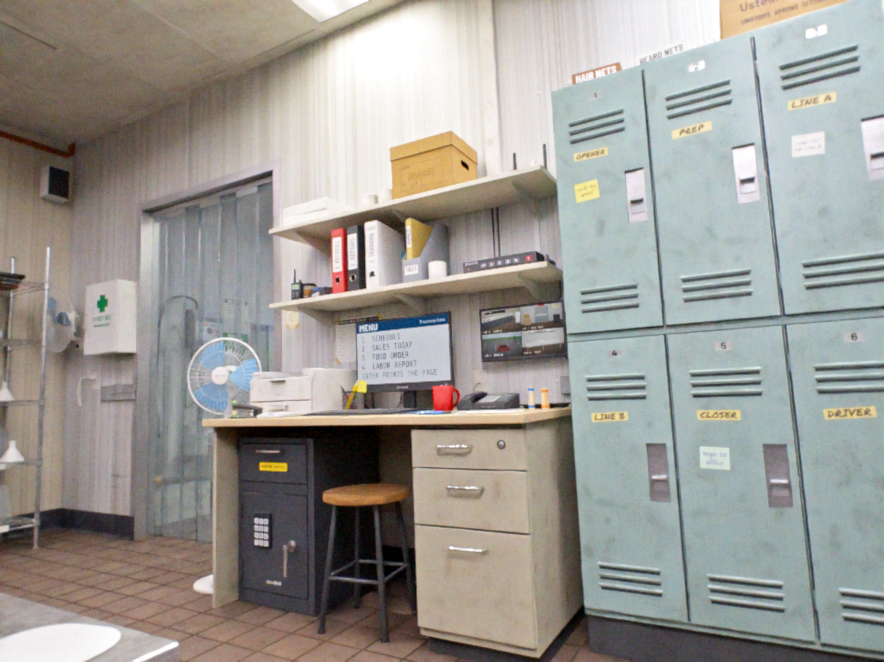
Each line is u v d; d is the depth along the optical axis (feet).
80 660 1.565
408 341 7.979
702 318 5.444
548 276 7.209
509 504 5.512
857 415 4.788
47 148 13.130
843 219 4.952
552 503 6.010
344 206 8.913
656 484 5.553
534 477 5.628
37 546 11.083
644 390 5.652
